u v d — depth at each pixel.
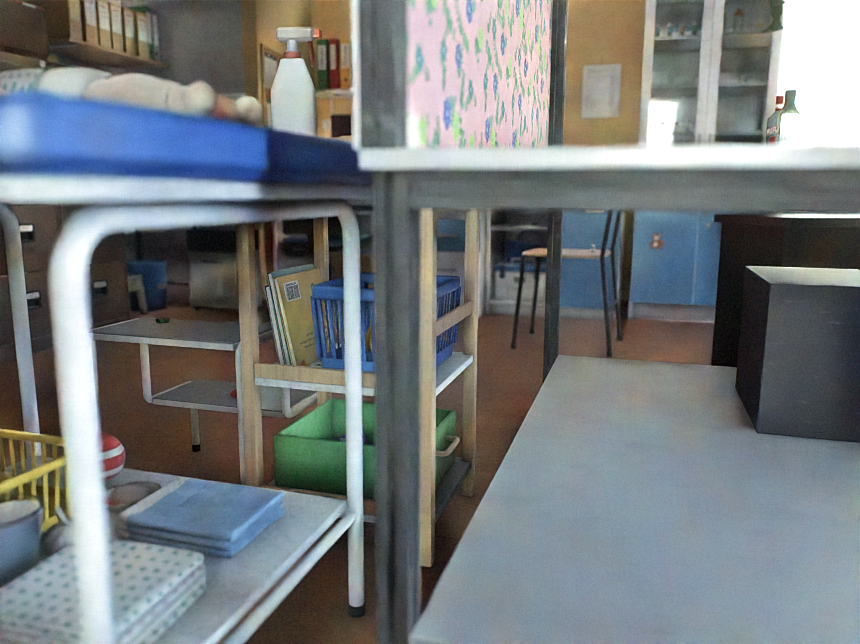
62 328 0.571
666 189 0.651
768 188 0.626
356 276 1.124
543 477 1.248
